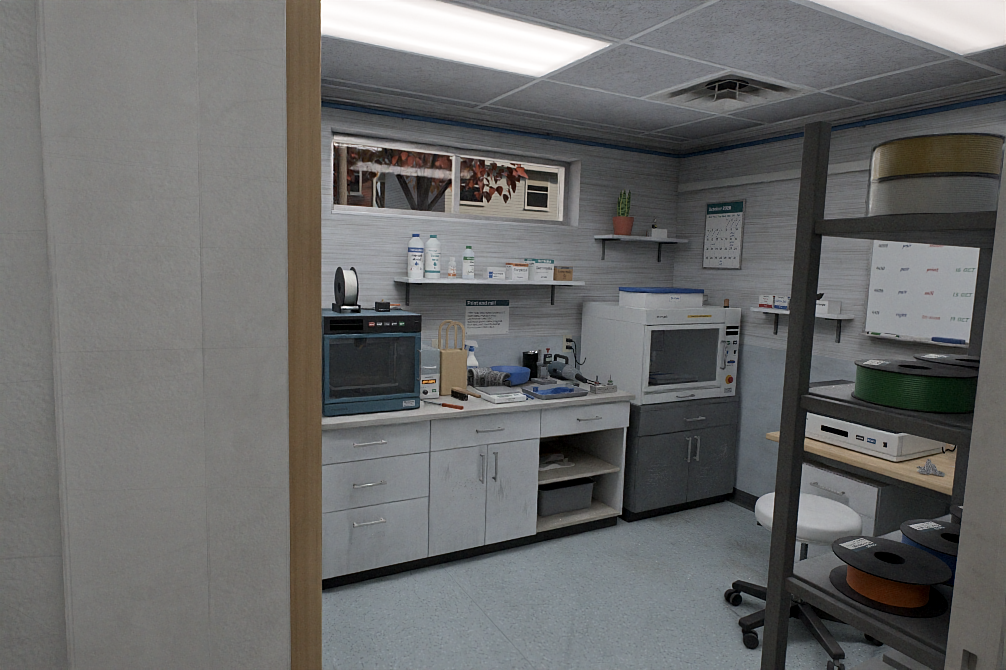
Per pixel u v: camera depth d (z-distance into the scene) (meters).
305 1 0.388
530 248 3.949
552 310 4.081
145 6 0.236
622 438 3.612
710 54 2.603
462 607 2.770
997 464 0.842
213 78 0.249
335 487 2.793
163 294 0.249
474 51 2.631
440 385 3.358
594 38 2.431
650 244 4.416
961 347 2.928
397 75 3.036
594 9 2.184
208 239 0.254
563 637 2.570
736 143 4.028
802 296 1.218
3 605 0.245
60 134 0.228
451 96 3.391
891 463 2.604
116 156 0.236
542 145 3.907
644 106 3.475
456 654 2.437
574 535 3.545
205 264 0.255
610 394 3.536
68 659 0.249
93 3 0.228
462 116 3.596
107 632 0.253
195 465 0.262
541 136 3.844
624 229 4.100
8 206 0.232
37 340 0.240
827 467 2.883
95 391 0.242
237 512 0.272
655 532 3.619
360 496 2.854
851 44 2.440
